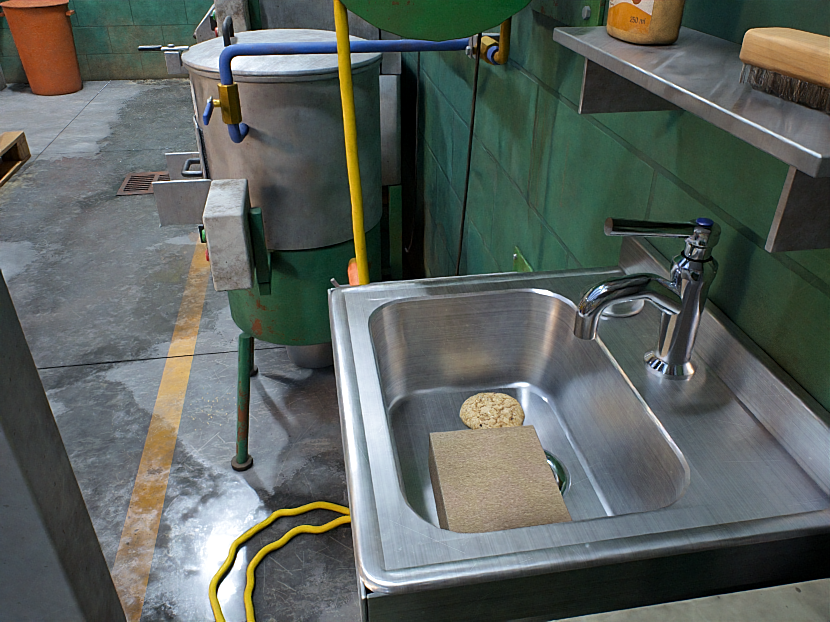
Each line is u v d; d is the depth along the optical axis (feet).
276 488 5.448
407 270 8.660
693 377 2.021
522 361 2.598
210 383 6.621
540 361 2.566
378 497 1.608
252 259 4.219
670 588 1.543
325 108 4.315
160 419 6.160
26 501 0.820
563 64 3.138
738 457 1.731
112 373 6.750
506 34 3.522
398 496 1.611
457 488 1.970
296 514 5.191
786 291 1.771
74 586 0.918
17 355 0.804
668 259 2.349
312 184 4.526
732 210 1.970
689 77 1.509
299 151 4.388
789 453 1.738
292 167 4.432
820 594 1.138
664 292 1.878
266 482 5.503
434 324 2.474
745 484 1.651
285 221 4.626
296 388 6.561
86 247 9.174
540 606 1.495
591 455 2.237
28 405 0.822
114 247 9.179
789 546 1.535
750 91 1.401
